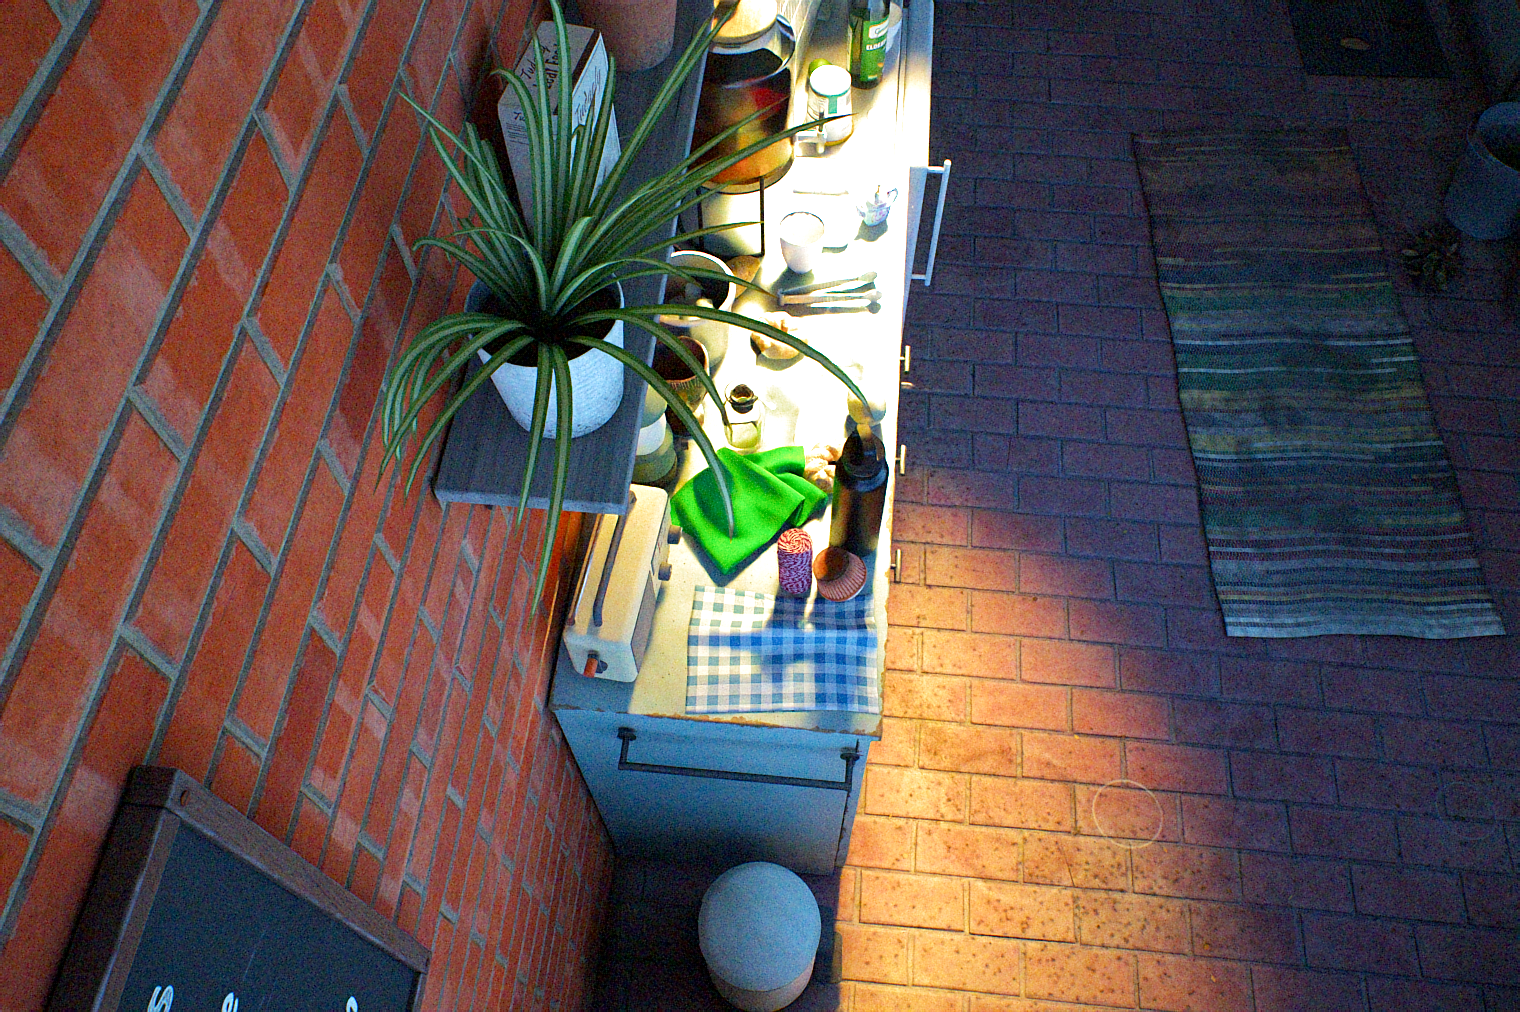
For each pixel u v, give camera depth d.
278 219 0.763
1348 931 2.303
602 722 1.697
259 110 0.732
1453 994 2.246
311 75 0.793
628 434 1.124
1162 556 2.715
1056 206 3.257
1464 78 3.503
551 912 1.789
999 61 3.551
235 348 0.726
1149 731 2.506
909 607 2.653
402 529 1.032
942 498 2.794
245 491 0.755
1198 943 2.293
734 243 2.053
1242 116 3.428
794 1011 2.235
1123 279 3.126
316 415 0.843
